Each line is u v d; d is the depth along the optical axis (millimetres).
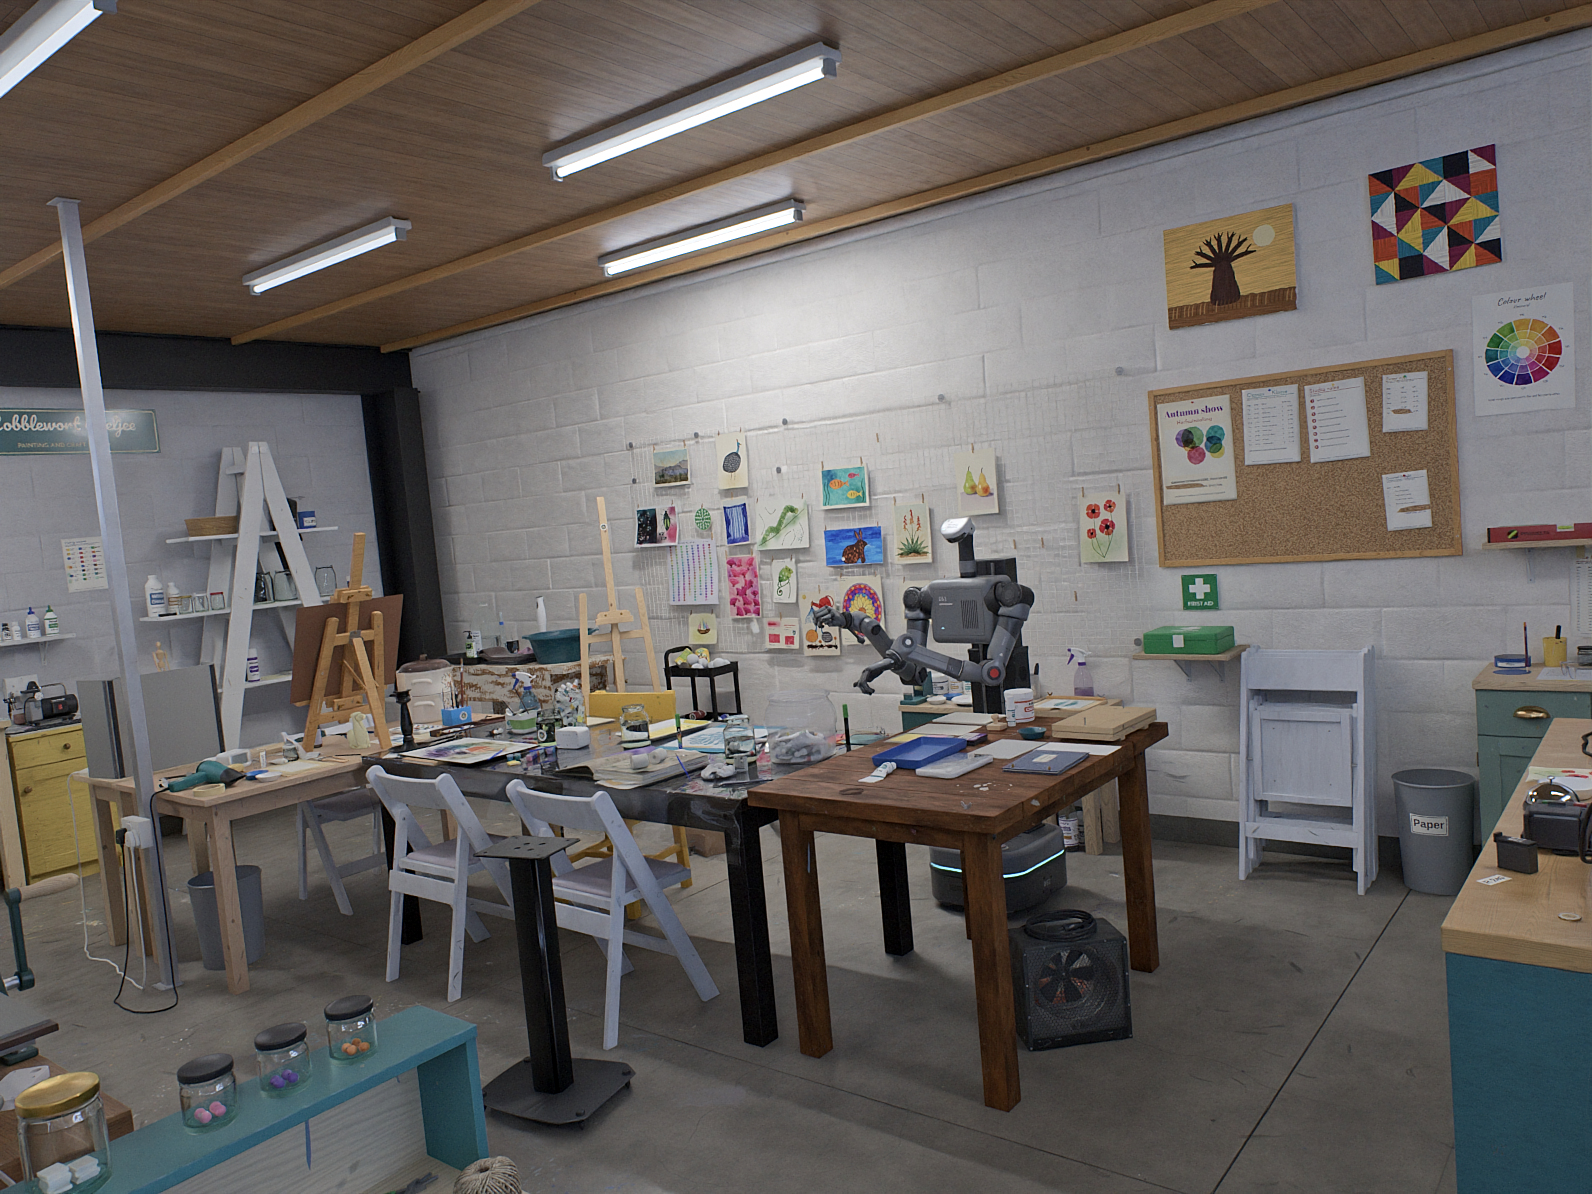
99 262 5001
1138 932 3688
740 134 4074
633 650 6946
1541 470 4011
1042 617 5226
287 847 6243
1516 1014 1474
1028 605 4173
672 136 4031
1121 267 4843
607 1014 3492
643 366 6627
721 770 3573
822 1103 3059
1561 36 3800
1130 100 4086
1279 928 3945
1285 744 4414
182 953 4692
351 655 4887
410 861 4176
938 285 5387
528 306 6756
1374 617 4396
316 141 3766
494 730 4740
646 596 6825
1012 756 3389
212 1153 1200
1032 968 3225
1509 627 4125
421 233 5000
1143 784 3661
